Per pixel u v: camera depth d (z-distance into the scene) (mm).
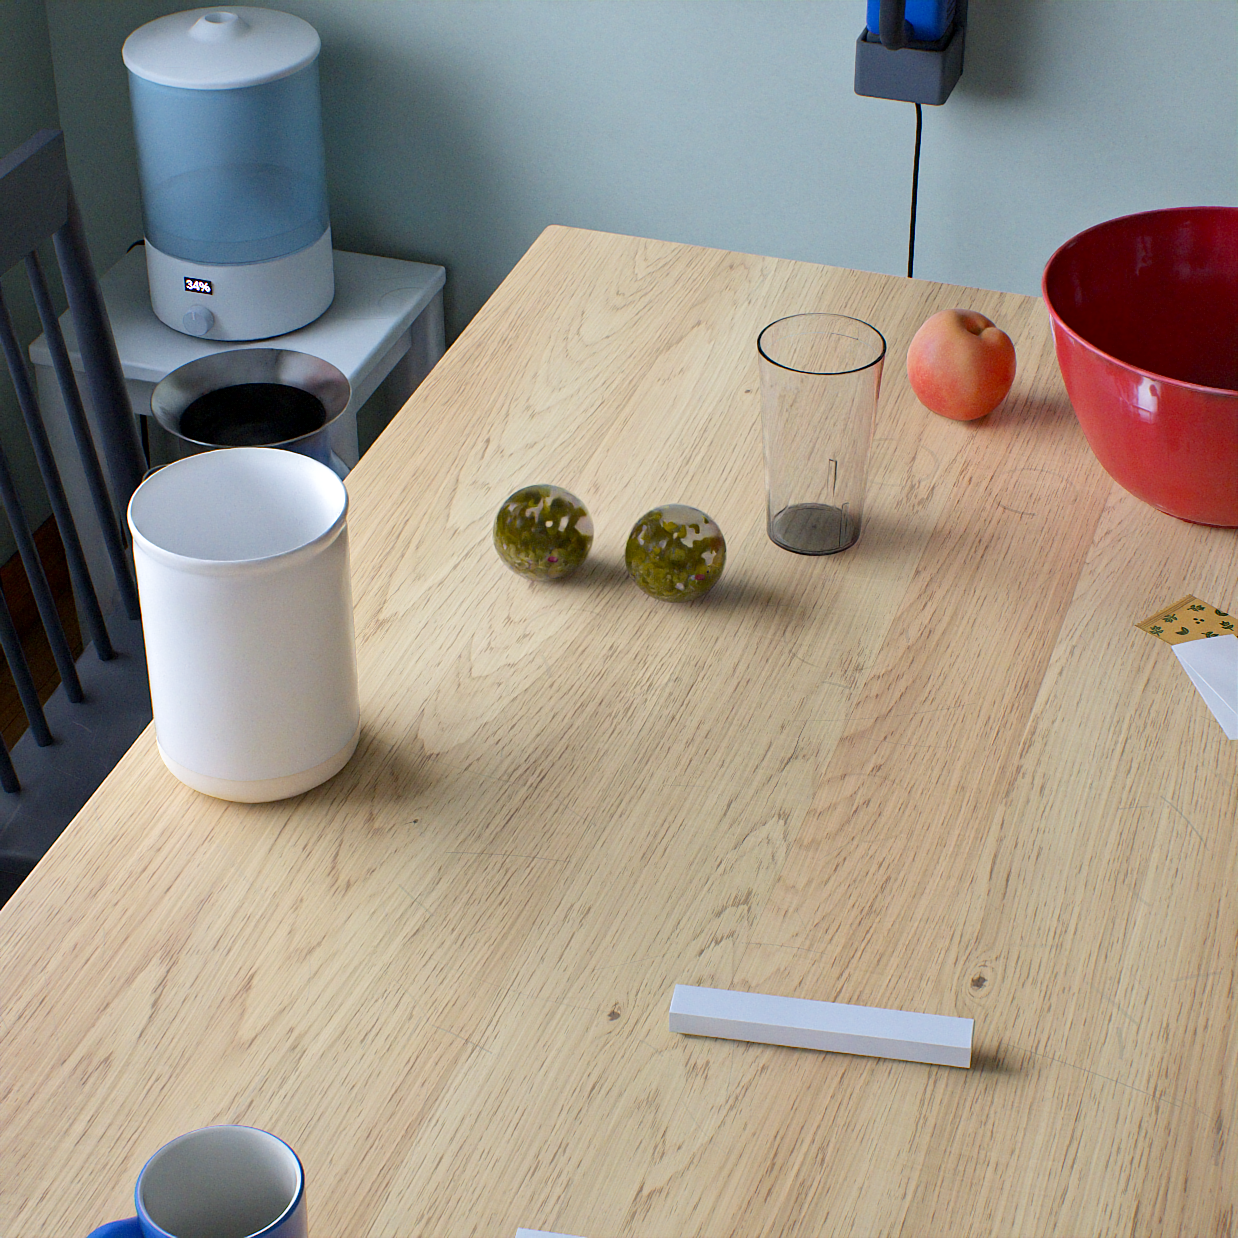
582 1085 1481
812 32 2695
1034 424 2063
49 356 2788
